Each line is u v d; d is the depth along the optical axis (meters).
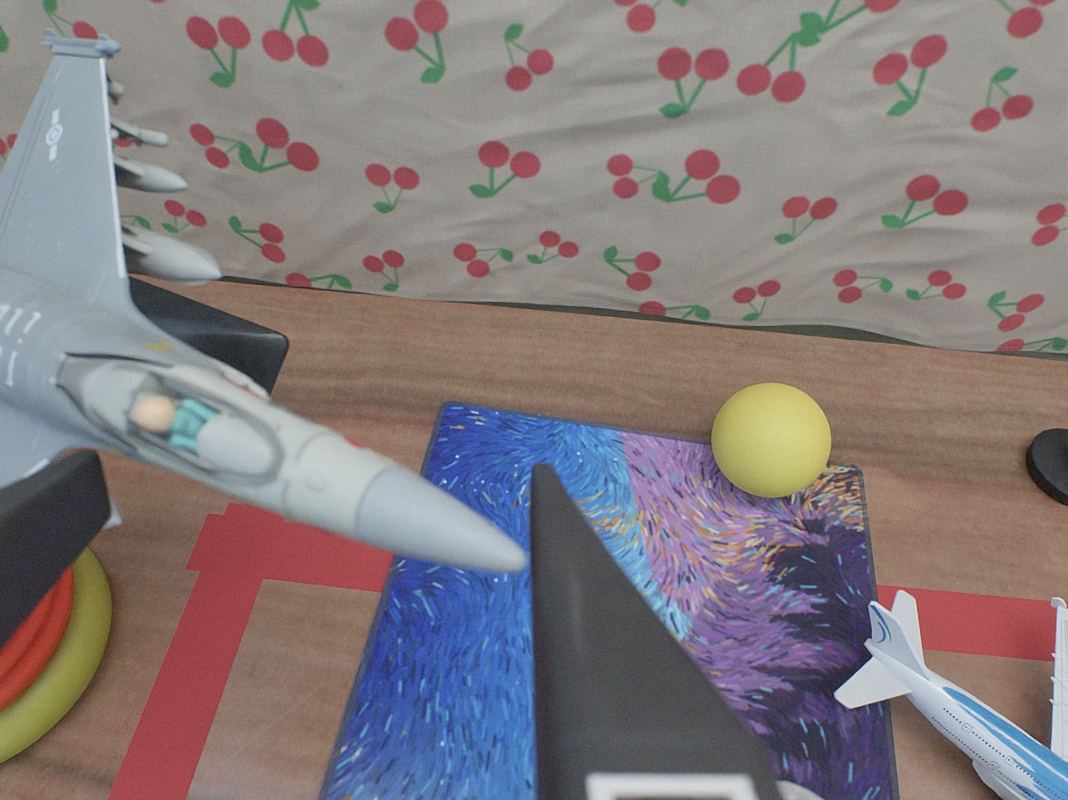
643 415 0.473
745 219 0.455
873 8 0.353
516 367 0.495
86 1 0.389
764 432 0.389
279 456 0.103
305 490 0.101
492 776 0.336
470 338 0.510
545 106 0.414
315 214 0.484
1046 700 0.367
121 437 0.115
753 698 0.361
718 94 0.396
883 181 0.433
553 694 0.070
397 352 0.500
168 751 0.341
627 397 0.482
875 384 0.495
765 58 0.377
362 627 0.382
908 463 0.456
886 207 0.447
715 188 0.441
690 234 0.471
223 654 0.370
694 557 0.408
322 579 0.397
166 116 0.441
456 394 0.479
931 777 0.343
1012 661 0.379
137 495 0.426
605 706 0.067
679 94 0.400
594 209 0.466
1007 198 0.423
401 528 0.098
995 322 0.495
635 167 0.439
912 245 0.464
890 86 0.386
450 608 0.386
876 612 0.331
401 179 0.454
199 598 0.388
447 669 0.366
